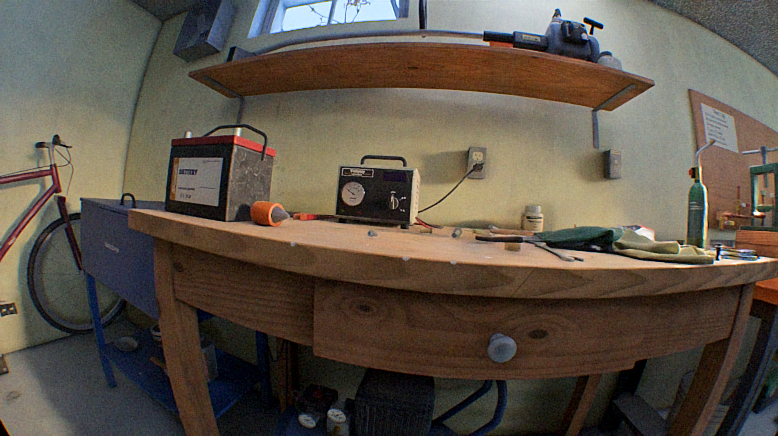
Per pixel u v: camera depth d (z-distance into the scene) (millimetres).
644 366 666
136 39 1062
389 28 945
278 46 837
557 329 268
